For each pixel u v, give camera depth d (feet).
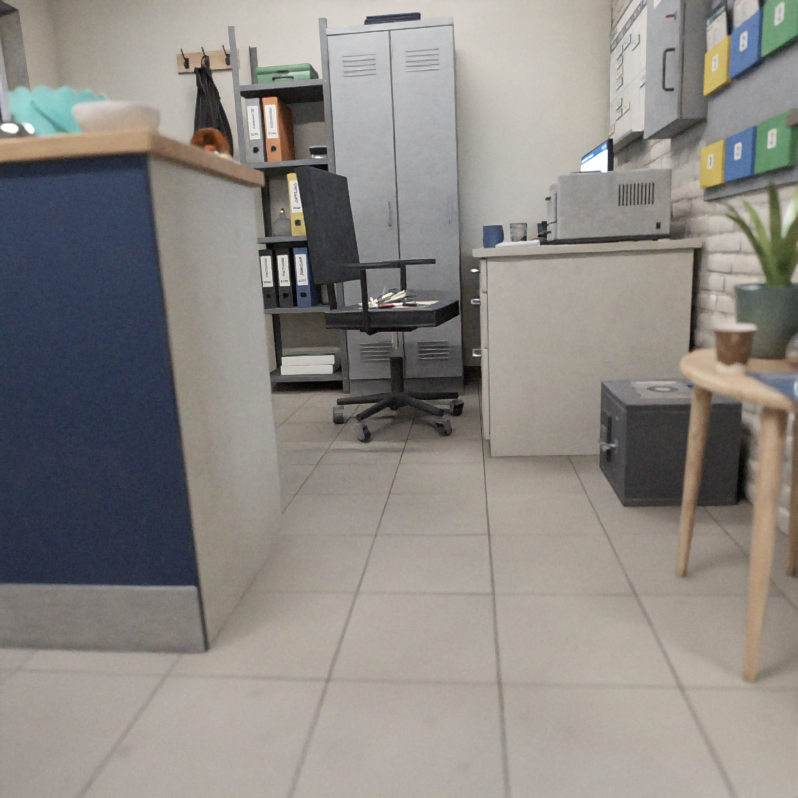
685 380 6.728
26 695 3.723
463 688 3.620
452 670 3.786
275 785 3.003
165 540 3.917
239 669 3.884
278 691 3.669
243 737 3.321
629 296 7.140
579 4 10.991
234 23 11.617
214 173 4.354
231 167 4.535
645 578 4.717
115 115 3.699
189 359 3.939
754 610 3.466
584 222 7.168
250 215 5.108
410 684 3.676
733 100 5.991
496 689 3.598
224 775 3.076
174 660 4.003
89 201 3.508
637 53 9.236
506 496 6.431
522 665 3.798
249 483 4.944
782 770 2.938
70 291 3.632
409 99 10.043
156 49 11.851
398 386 9.156
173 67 11.891
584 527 5.636
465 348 12.485
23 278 3.643
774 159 5.088
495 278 7.244
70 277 3.614
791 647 3.829
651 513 5.854
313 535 5.737
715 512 5.804
